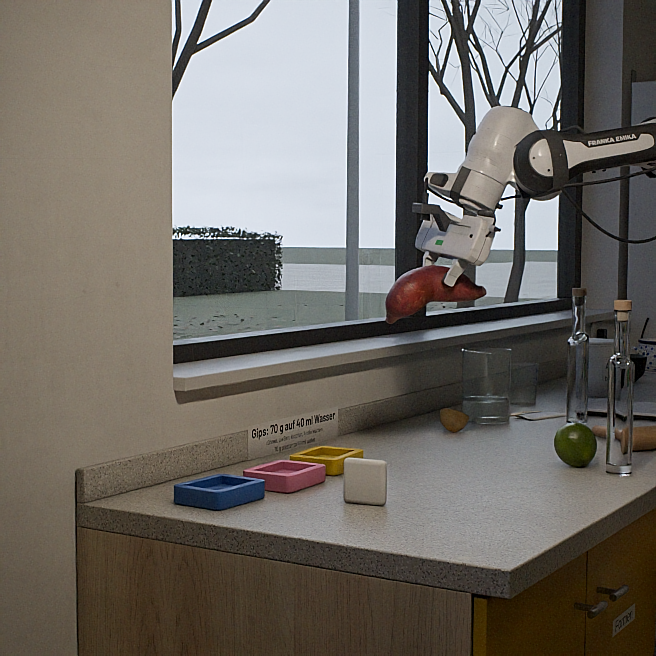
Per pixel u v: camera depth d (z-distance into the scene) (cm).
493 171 207.9
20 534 171.3
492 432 246.2
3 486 168.2
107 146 182.9
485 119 209.9
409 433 244.5
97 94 180.6
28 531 172.6
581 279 391.5
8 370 168.1
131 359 189.8
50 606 177.0
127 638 176.8
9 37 165.4
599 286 388.6
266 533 162.9
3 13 164.2
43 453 174.5
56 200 174.4
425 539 159.5
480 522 169.1
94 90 180.0
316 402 236.3
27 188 169.5
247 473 190.2
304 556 160.0
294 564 160.9
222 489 176.4
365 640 156.0
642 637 202.0
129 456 190.4
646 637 203.9
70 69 175.6
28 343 171.0
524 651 157.9
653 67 407.3
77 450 180.4
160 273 194.8
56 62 173.1
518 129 208.3
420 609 151.6
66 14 174.3
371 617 155.3
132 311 189.5
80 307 179.6
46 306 173.7
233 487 177.9
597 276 388.7
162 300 195.5
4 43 164.6
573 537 162.8
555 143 198.4
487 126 208.8
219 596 167.6
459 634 149.0
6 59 165.1
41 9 170.1
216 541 167.3
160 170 193.6
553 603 166.0
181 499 178.3
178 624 171.7
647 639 204.5
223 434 211.1
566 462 209.2
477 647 148.1
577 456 207.3
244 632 165.8
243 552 165.0
